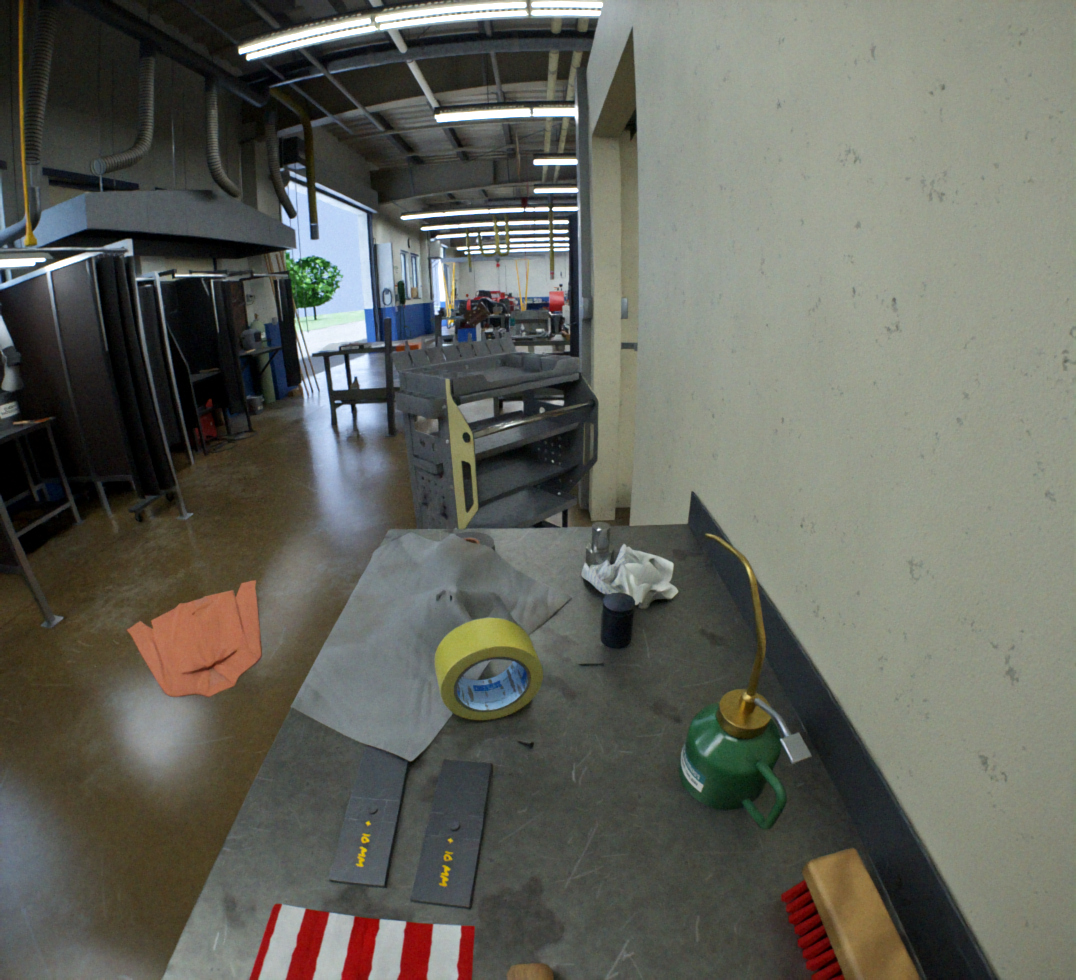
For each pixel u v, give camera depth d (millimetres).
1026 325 194
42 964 519
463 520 1719
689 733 393
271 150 4330
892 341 326
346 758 433
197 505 3125
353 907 288
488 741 463
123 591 2059
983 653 229
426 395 1655
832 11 288
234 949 235
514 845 350
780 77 410
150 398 2530
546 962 253
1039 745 171
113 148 3083
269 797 378
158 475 2661
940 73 204
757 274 566
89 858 806
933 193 248
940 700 262
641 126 1074
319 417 5513
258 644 1763
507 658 462
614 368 2473
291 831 347
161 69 3465
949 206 236
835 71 316
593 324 2421
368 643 575
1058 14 112
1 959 488
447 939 269
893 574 334
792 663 485
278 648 1763
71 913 653
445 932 274
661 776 411
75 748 1133
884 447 347
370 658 567
